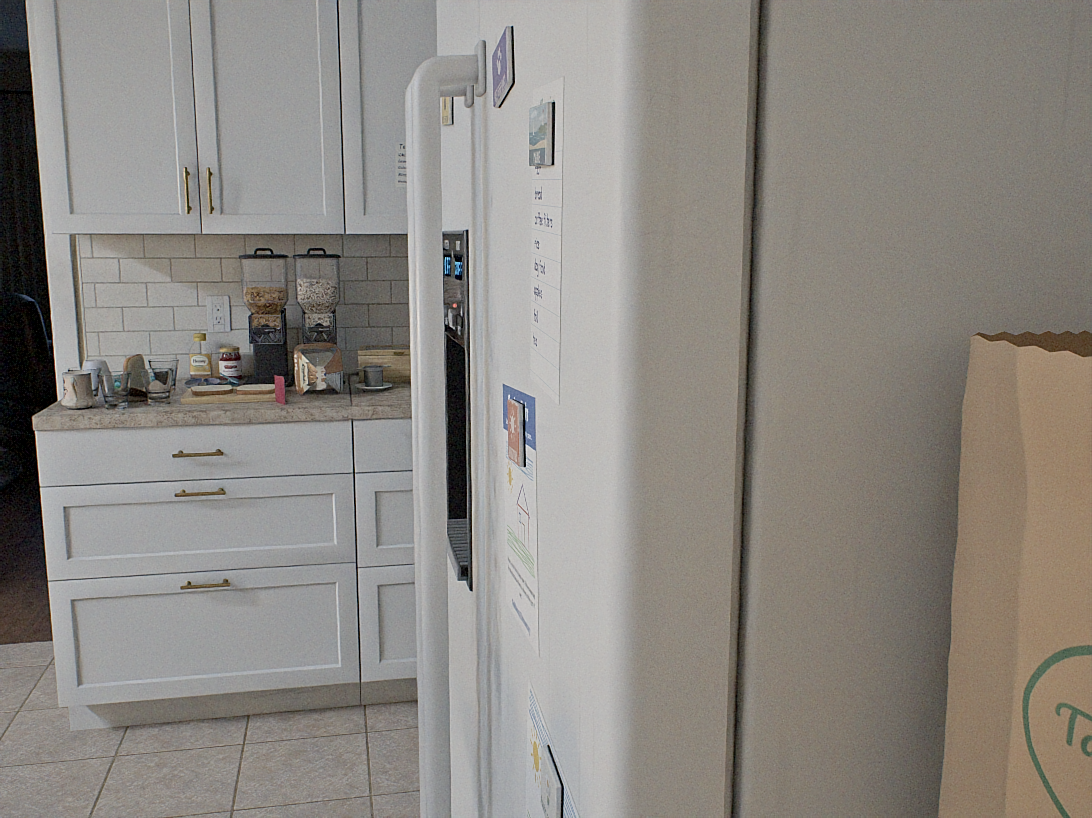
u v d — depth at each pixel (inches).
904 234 21.76
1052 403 17.73
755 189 21.48
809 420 22.03
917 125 21.41
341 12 112.15
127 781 100.82
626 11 20.03
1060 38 21.73
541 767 29.39
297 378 113.34
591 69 22.21
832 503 22.47
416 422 42.09
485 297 38.92
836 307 21.72
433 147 37.08
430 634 40.16
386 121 115.30
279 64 112.12
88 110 109.06
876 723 23.65
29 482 223.21
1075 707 17.88
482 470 42.12
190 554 106.80
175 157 111.56
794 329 21.61
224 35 110.52
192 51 109.91
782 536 22.36
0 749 107.09
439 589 39.89
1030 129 21.94
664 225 20.67
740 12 20.26
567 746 26.99
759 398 21.79
